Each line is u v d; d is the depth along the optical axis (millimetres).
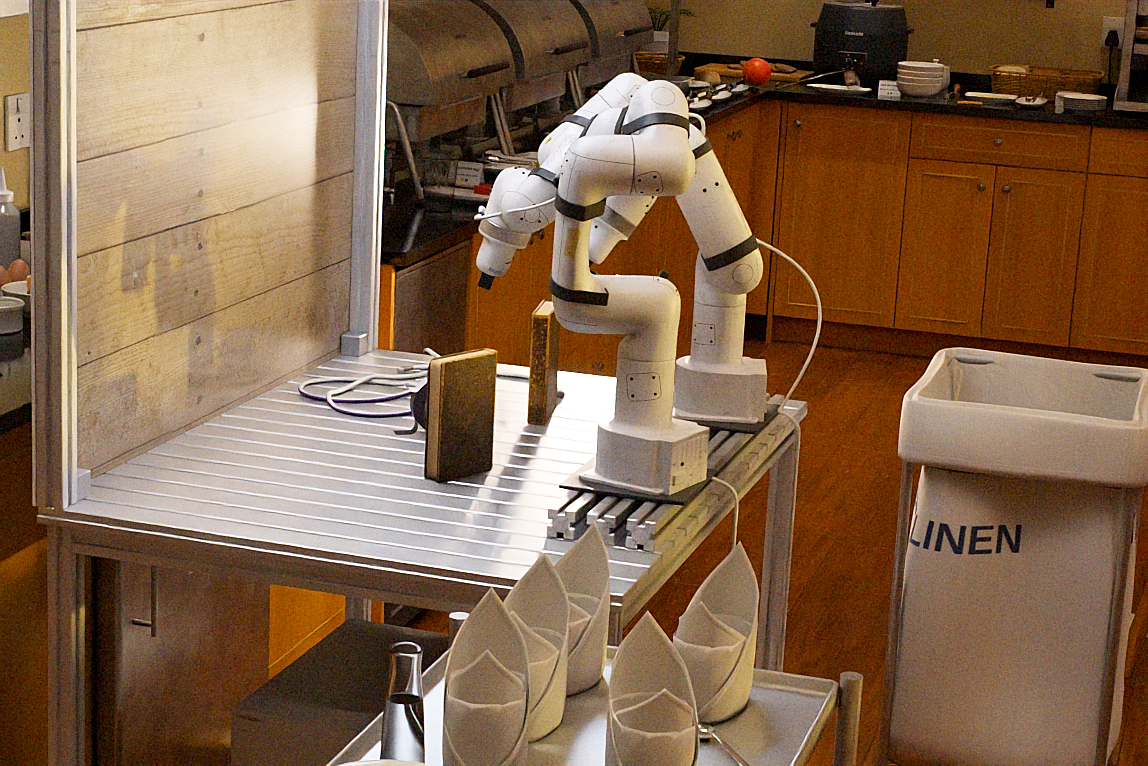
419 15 5340
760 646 3898
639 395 3096
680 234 7025
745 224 3352
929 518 4001
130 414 3276
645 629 2244
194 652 3946
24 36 4550
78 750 3153
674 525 3076
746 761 2317
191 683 3949
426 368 3910
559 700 2370
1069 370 4304
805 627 5214
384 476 3269
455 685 2218
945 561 3999
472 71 5305
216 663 4041
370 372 3878
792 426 3722
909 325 7952
